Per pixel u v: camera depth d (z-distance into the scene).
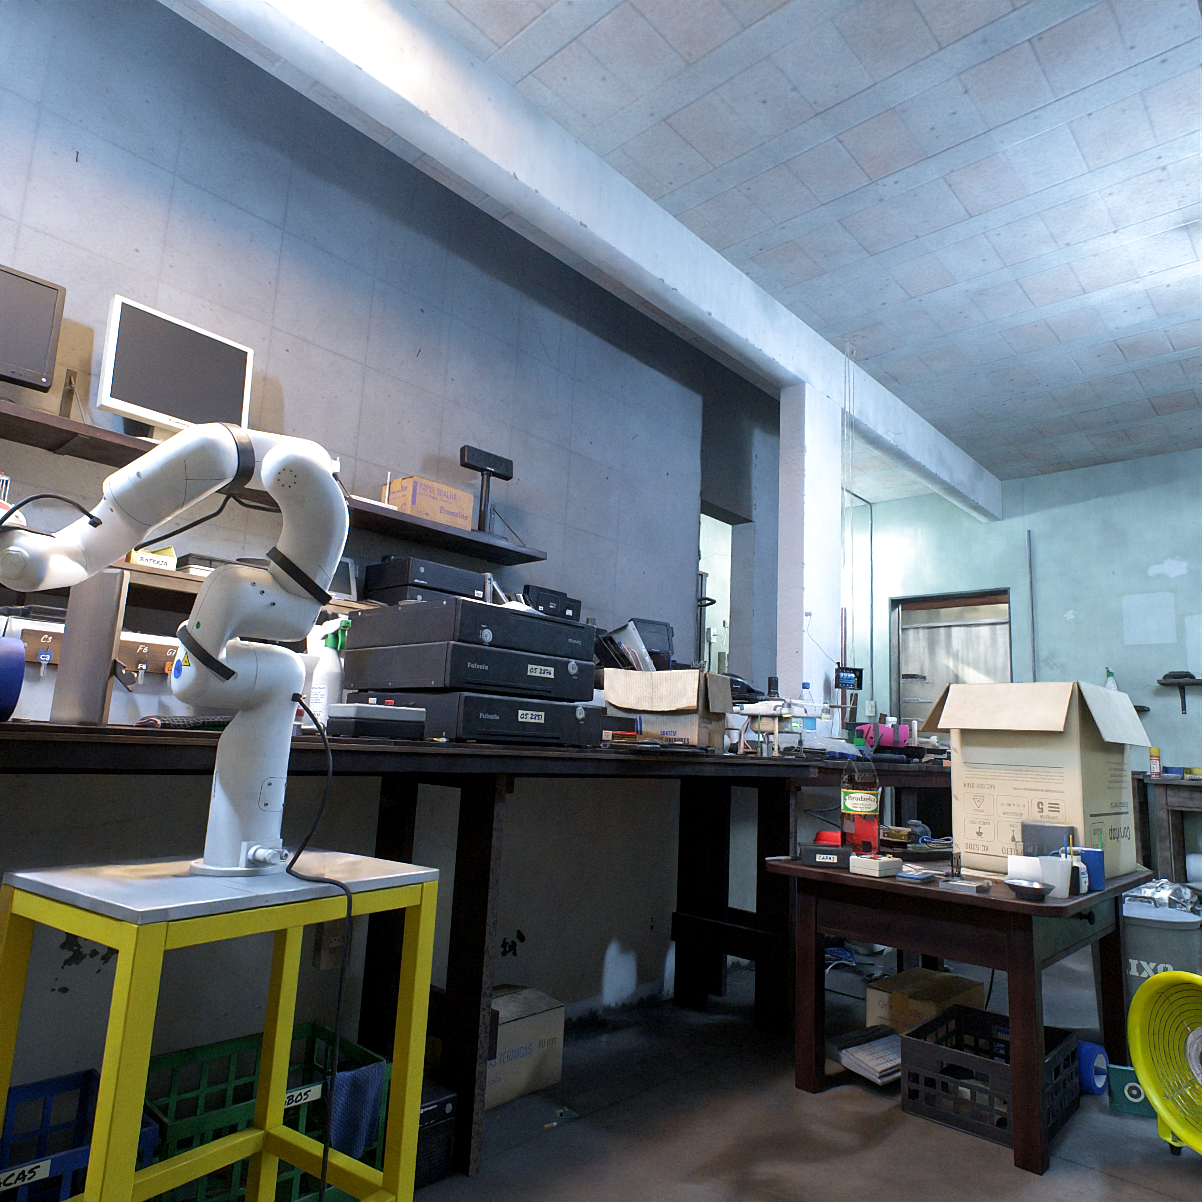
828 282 3.640
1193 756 5.046
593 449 3.639
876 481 6.219
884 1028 2.314
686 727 2.290
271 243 2.597
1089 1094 2.139
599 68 2.553
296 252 2.657
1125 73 2.477
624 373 3.840
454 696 1.627
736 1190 1.581
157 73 2.380
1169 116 2.630
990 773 2.237
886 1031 2.296
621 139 2.846
